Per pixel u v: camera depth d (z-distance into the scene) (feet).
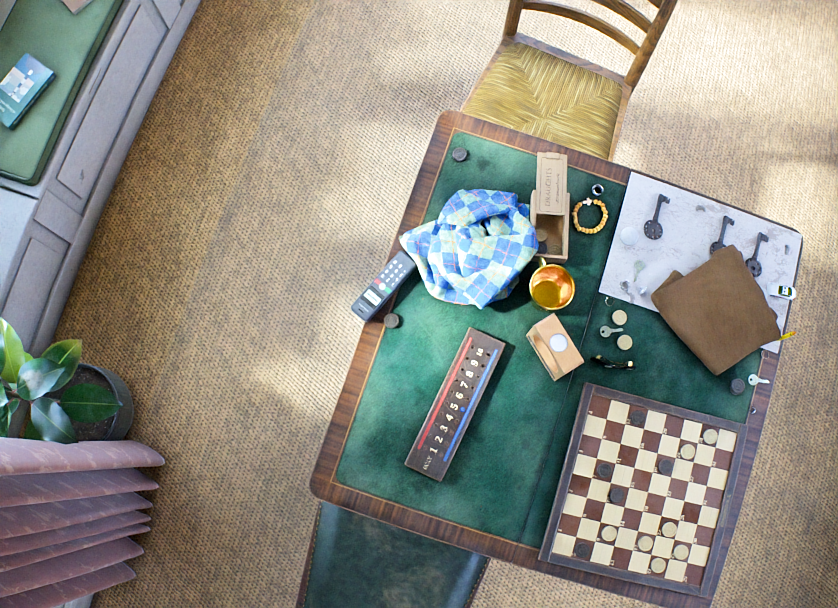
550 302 5.265
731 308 5.112
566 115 6.503
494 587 7.133
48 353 5.859
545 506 4.996
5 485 4.445
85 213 7.531
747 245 5.344
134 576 7.045
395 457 5.063
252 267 7.753
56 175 6.819
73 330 7.620
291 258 7.772
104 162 7.642
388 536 5.762
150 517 7.250
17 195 6.403
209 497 7.296
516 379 5.165
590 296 5.276
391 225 7.840
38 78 6.341
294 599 7.104
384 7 8.349
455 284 5.150
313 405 7.481
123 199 7.902
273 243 7.803
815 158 8.016
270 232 7.826
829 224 7.862
